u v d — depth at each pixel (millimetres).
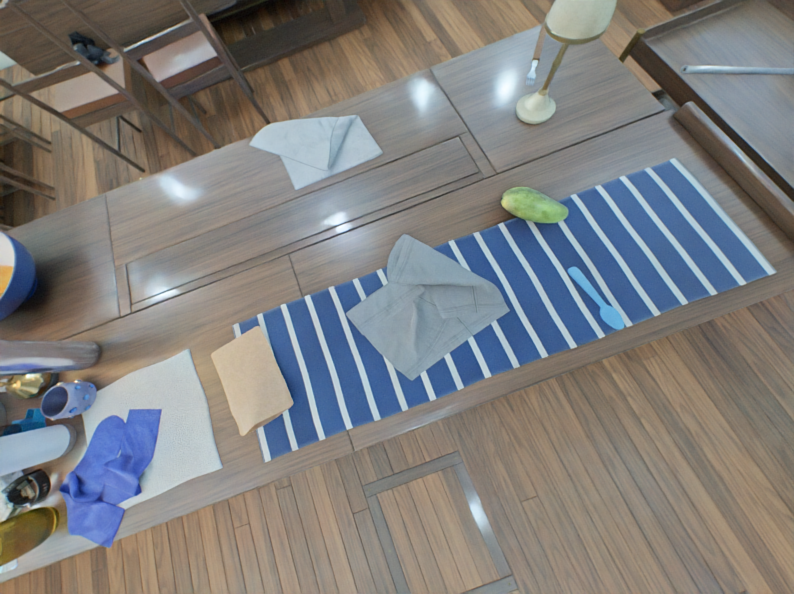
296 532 1258
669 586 1074
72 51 1233
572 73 690
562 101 672
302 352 580
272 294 624
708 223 556
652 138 621
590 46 705
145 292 661
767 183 533
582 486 1186
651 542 1114
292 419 547
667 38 759
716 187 576
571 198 602
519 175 633
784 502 1101
